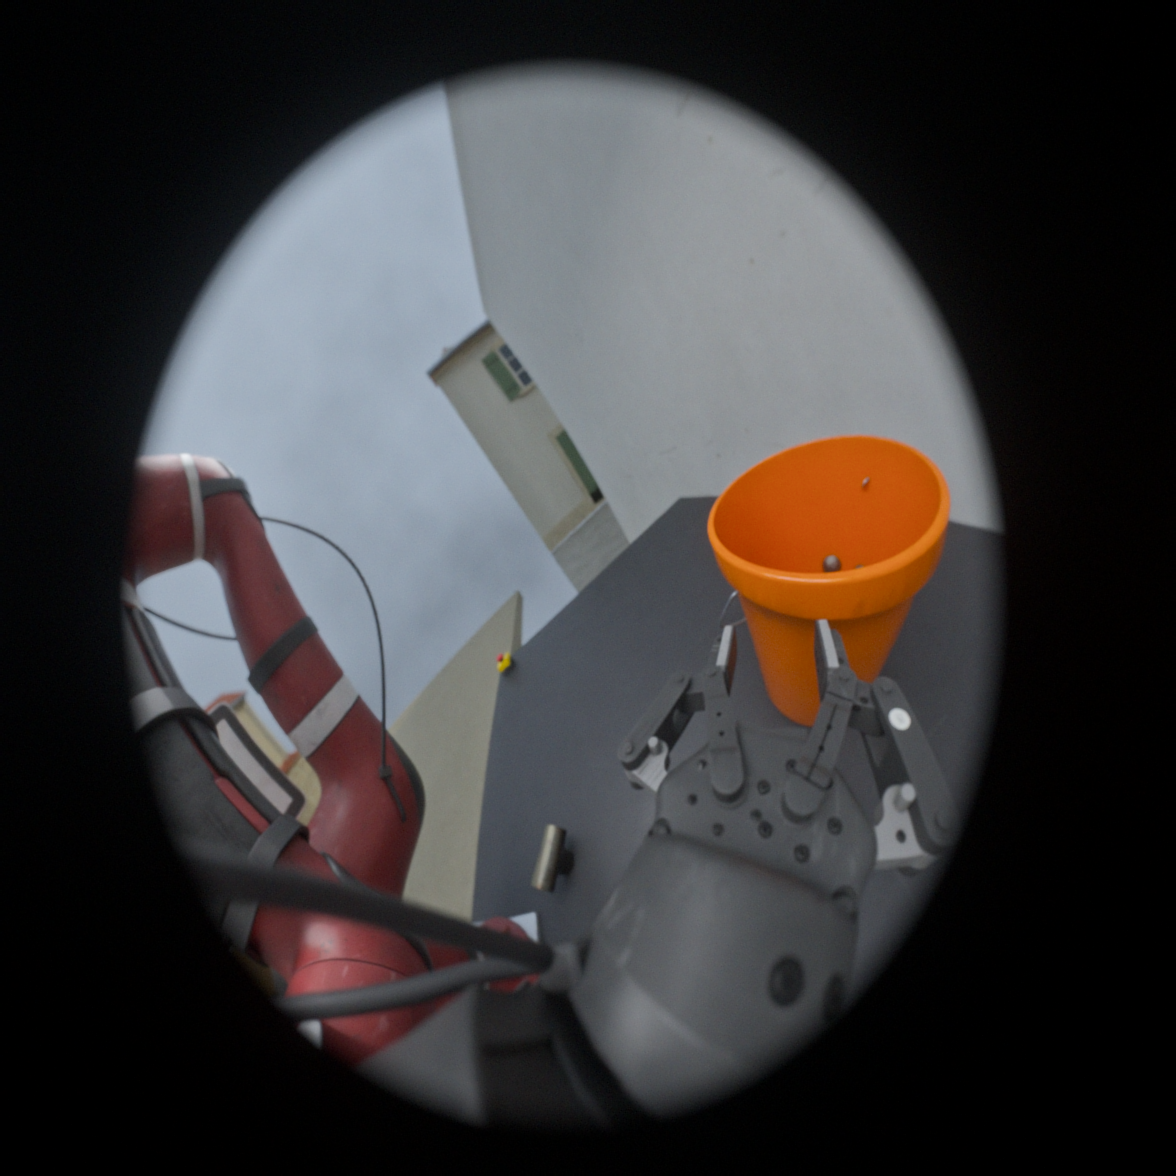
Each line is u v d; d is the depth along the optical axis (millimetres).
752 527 270
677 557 740
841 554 189
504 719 784
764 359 384
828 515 190
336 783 144
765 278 225
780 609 137
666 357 697
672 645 510
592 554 3976
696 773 70
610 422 1417
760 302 280
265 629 114
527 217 511
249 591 102
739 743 68
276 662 119
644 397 980
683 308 481
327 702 161
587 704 573
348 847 108
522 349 1664
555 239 559
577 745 496
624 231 381
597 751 449
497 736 734
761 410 501
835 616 95
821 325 189
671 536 868
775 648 182
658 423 1025
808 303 182
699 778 68
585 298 760
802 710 188
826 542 207
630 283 546
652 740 94
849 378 200
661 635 559
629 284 552
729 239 214
